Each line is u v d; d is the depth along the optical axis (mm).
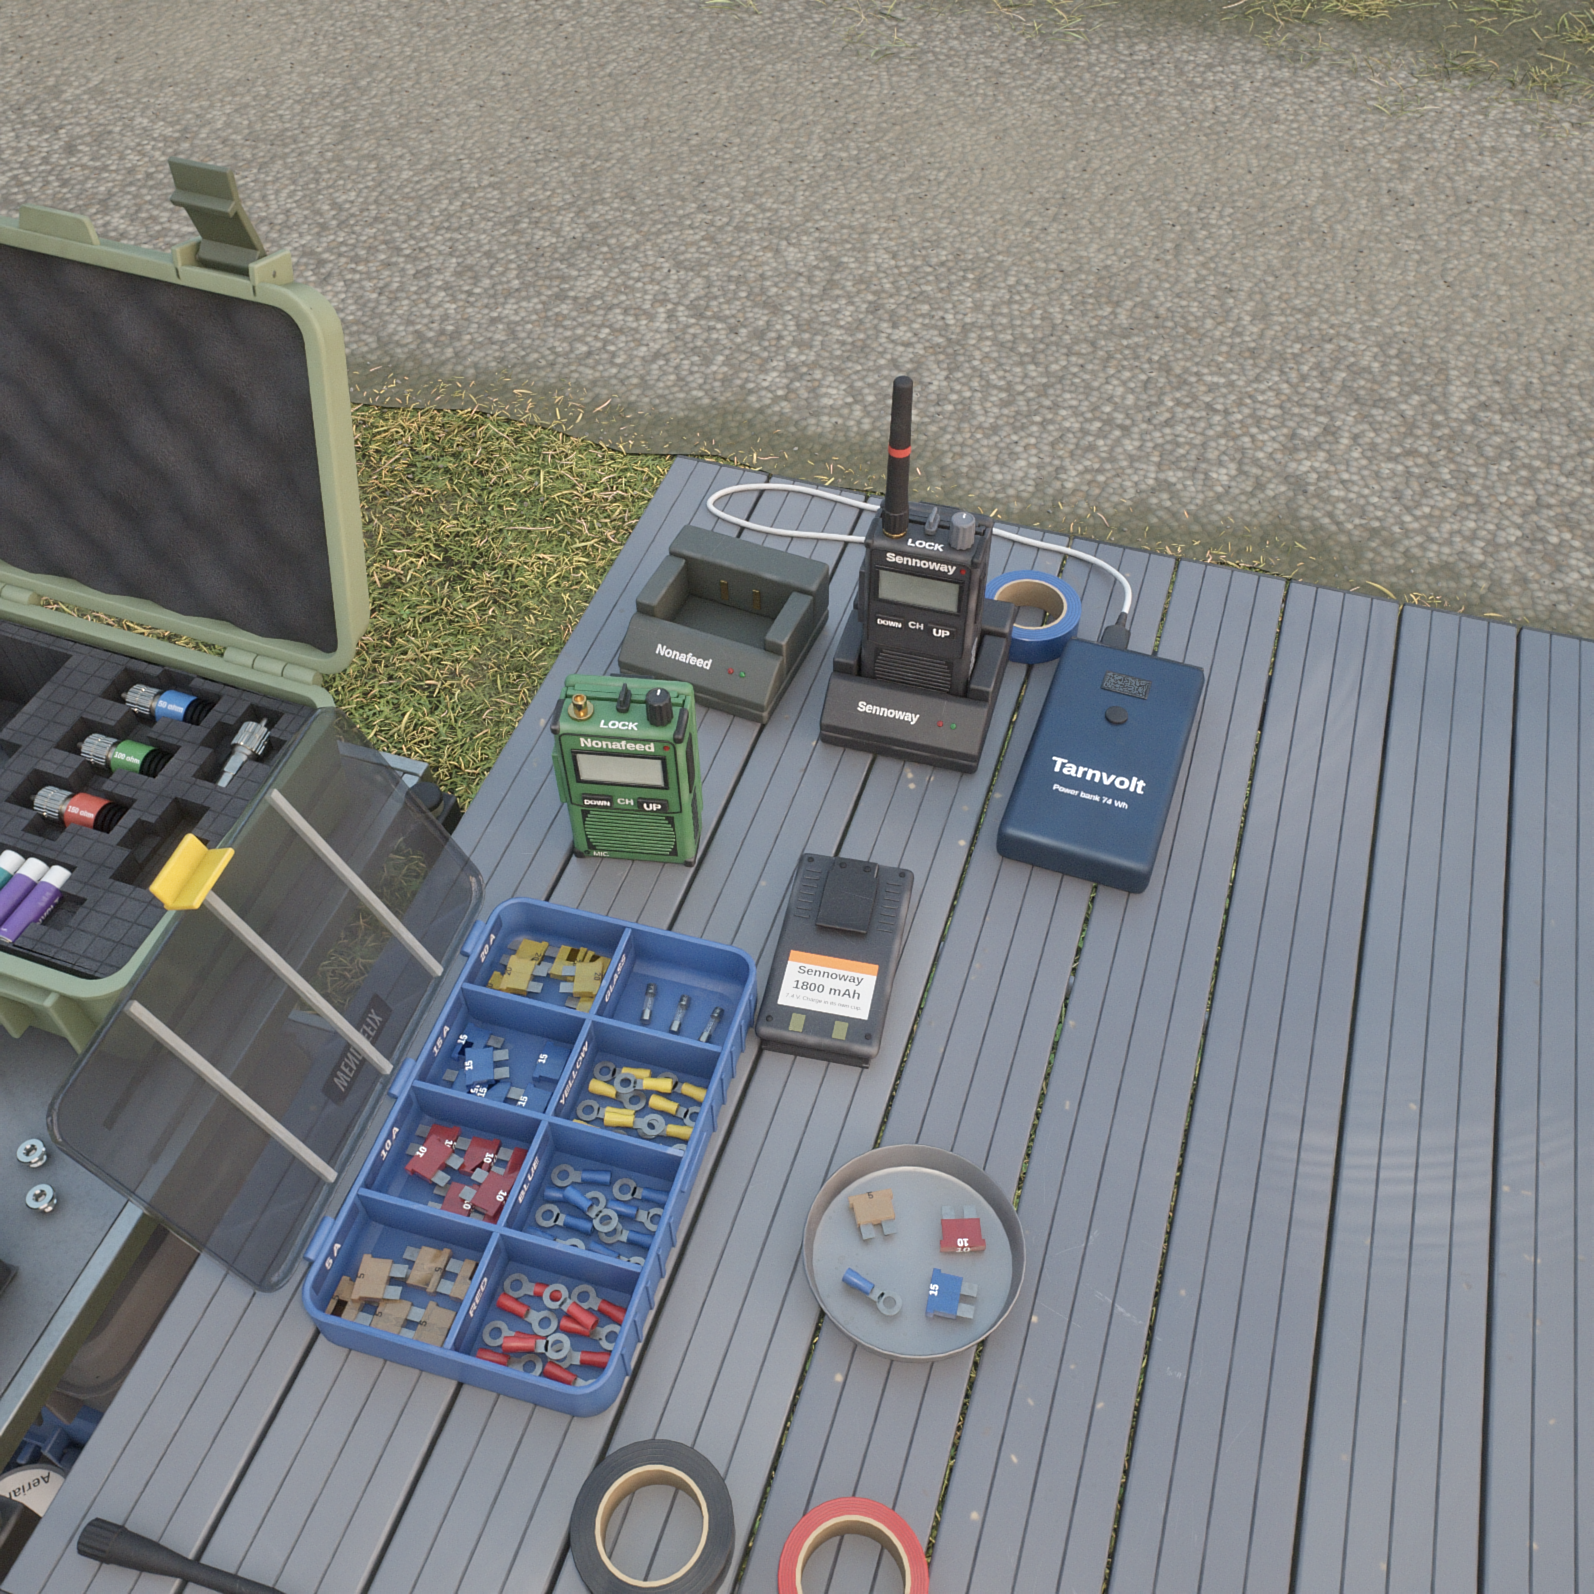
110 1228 791
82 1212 795
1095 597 907
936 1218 660
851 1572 575
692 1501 591
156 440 865
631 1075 693
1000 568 923
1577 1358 624
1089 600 905
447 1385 619
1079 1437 605
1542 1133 687
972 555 745
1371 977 739
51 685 915
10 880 823
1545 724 841
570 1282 641
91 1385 917
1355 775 819
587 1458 601
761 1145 685
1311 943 751
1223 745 833
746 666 832
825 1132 688
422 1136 681
